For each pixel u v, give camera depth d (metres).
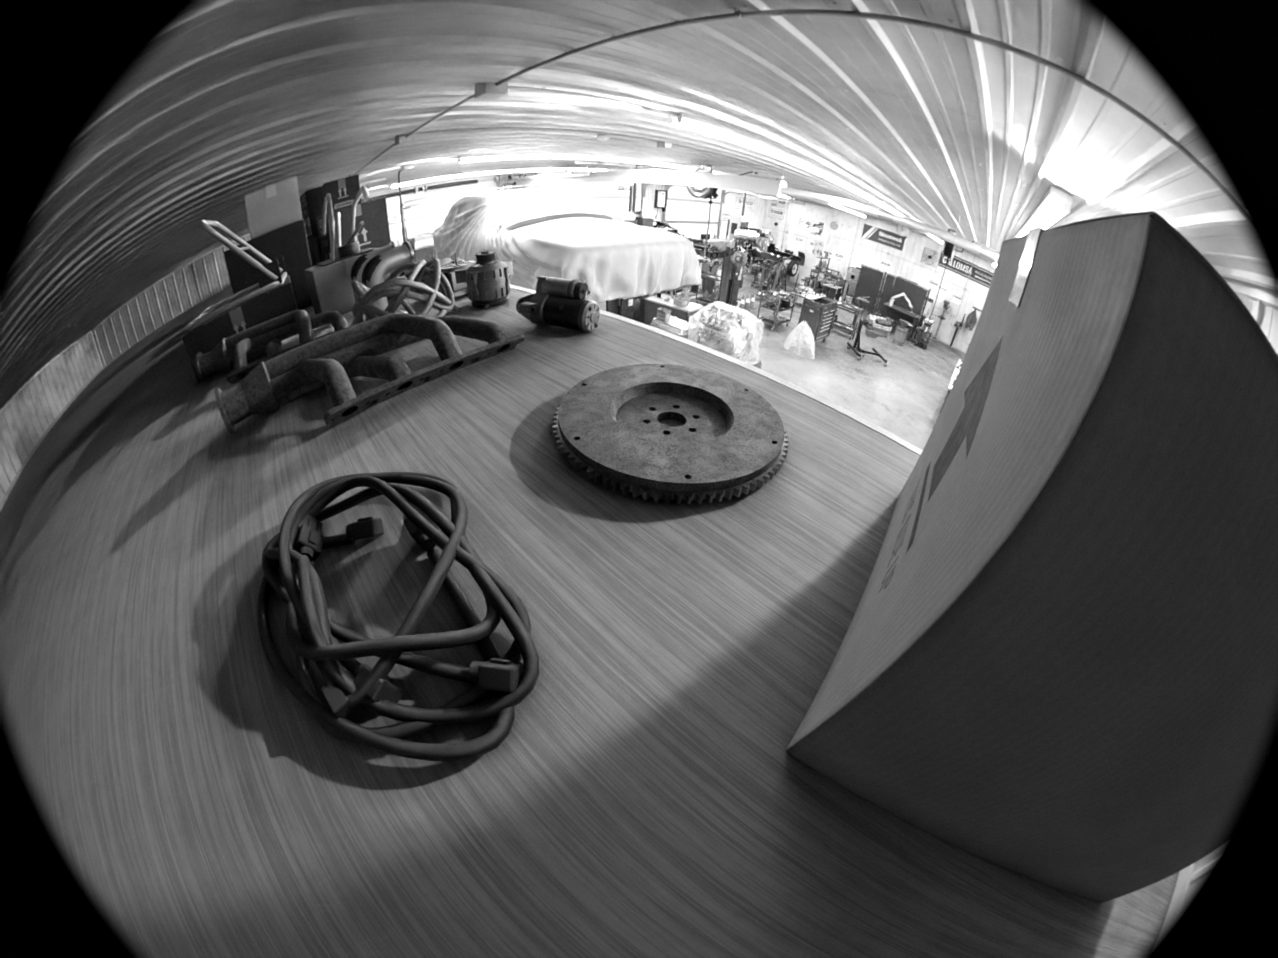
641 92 1.275
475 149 2.754
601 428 0.545
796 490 0.520
